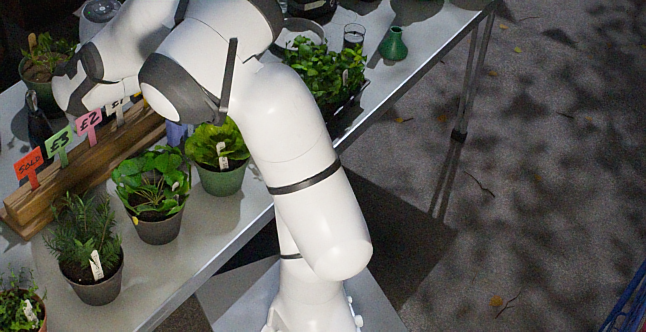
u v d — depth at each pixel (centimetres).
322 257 106.6
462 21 189.7
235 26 92.3
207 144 135.2
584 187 247.7
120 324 122.2
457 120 253.5
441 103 273.7
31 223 133.8
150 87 90.6
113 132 146.0
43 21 297.6
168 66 89.5
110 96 126.3
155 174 146.4
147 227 128.5
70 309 123.4
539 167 253.2
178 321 203.3
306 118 95.3
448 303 212.2
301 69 156.7
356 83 159.1
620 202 243.6
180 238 135.7
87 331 120.7
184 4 95.8
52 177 136.7
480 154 256.0
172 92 89.5
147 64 91.0
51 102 153.3
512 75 288.4
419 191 242.3
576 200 243.2
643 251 228.8
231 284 145.3
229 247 135.7
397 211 235.8
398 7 192.2
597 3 332.7
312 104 96.5
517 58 296.6
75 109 123.5
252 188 145.3
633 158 259.4
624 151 261.7
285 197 104.7
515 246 228.2
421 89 278.6
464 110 271.7
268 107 91.8
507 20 315.7
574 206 241.2
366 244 107.9
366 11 189.9
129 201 131.5
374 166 249.1
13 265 128.9
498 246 227.9
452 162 252.5
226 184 139.6
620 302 174.9
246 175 147.6
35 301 115.6
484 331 206.0
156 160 128.7
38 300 115.6
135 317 123.3
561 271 222.0
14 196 132.8
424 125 264.7
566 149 260.5
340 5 191.1
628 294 171.7
